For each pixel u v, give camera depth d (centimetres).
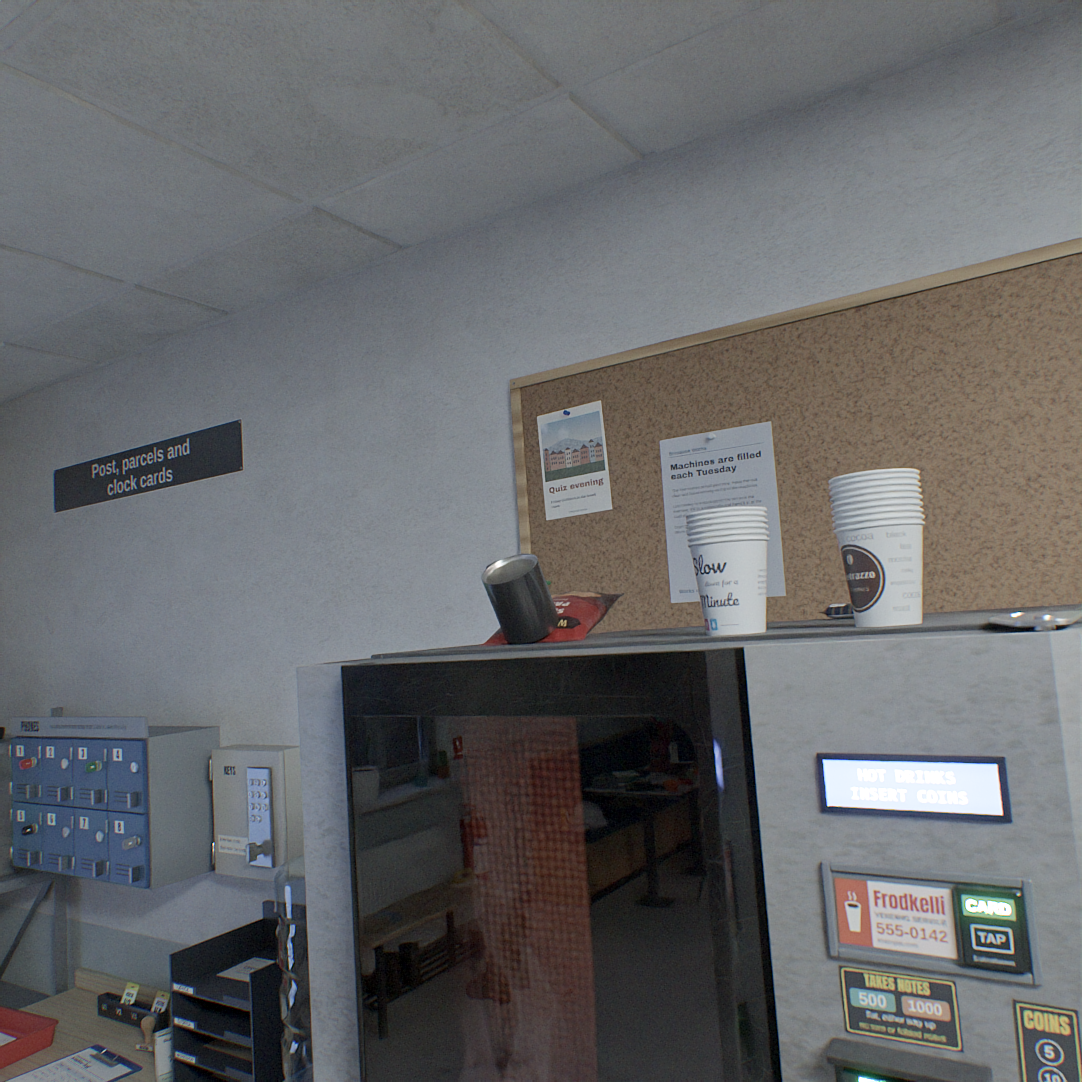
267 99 141.9
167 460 248.7
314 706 93.2
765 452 153.9
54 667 276.3
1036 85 135.1
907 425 141.6
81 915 262.9
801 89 149.2
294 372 222.3
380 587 203.7
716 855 65.6
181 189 168.0
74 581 272.2
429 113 148.8
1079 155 131.6
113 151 153.6
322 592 213.8
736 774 66.9
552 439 177.8
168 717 244.2
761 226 157.8
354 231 190.4
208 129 149.0
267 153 157.6
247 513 229.8
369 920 84.8
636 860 69.9
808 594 149.0
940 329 139.5
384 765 84.6
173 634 244.5
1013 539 132.8
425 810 81.7
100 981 253.4
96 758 224.7
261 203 175.5
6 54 127.5
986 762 58.6
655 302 168.5
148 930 245.2
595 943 71.6
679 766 68.3
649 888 69.2
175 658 243.6
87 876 224.7
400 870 83.0
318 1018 91.0
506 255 188.1
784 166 156.0
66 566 275.0
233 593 231.5
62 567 276.2
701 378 161.1
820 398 149.3
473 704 78.3
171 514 247.2
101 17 121.0
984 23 135.2
